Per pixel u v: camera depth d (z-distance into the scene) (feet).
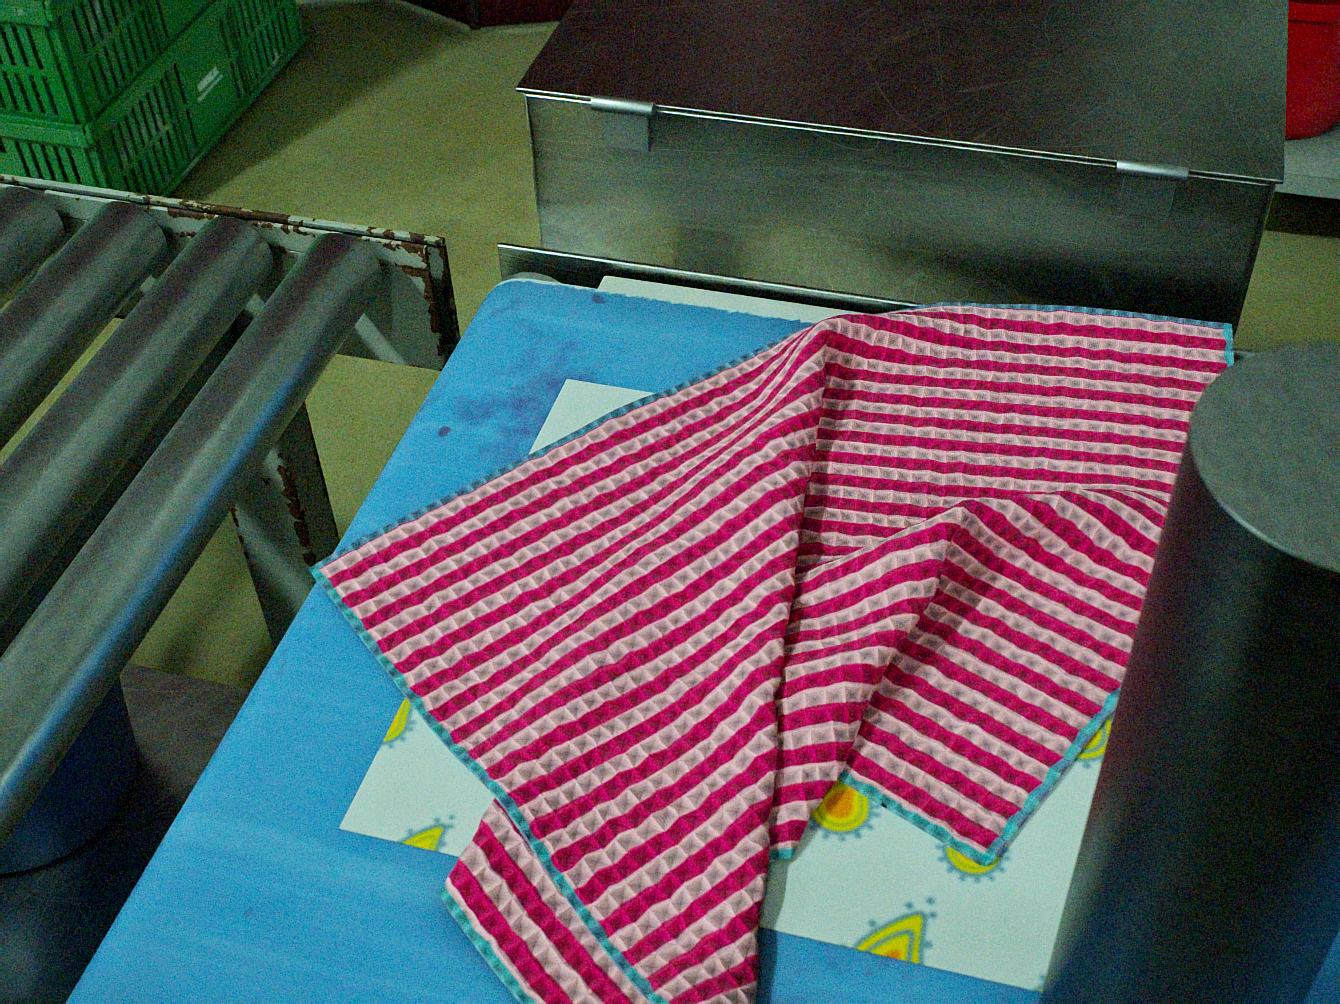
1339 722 1.255
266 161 7.923
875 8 3.527
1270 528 1.177
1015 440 2.687
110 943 2.098
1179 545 1.280
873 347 2.840
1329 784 1.314
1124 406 2.742
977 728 2.262
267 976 2.035
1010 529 2.440
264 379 2.928
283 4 8.462
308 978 2.031
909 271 3.380
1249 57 3.326
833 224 3.351
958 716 2.278
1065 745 2.236
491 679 2.352
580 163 3.423
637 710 2.280
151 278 3.528
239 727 2.344
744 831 2.112
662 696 2.297
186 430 2.813
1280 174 3.017
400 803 2.214
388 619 2.448
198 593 5.856
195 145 7.976
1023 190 3.172
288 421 2.991
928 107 3.227
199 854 2.169
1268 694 1.260
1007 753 2.229
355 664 2.399
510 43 8.687
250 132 8.121
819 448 2.687
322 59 8.629
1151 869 1.496
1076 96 3.239
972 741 2.246
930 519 2.409
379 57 8.624
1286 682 1.242
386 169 7.836
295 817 2.206
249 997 2.015
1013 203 3.198
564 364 2.886
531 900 2.077
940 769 2.214
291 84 8.450
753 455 2.588
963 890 2.088
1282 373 1.295
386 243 3.267
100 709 3.805
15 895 3.887
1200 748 1.350
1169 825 1.439
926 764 2.221
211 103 7.948
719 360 2.880
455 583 2.494
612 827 2.141
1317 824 1.355
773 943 2.045
